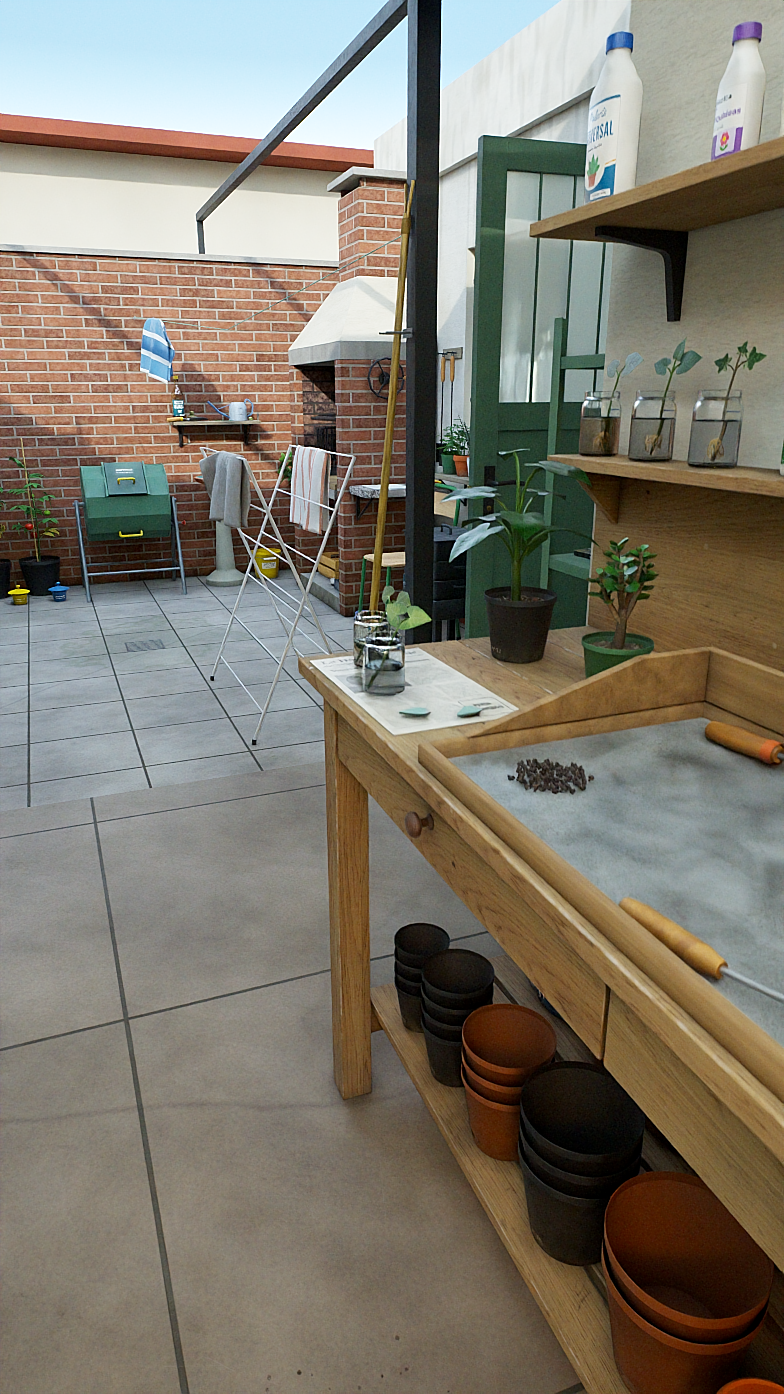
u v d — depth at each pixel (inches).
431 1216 56.89
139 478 227.02
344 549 206.14
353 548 206.88
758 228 47.98
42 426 233.86
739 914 28.63
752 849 32.72
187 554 257.98
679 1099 26.87
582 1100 47.95
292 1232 55.84
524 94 152.69
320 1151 61.83
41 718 145.77
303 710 148.88
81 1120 64.59
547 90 146.26
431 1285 52.47
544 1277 44.77
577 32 137.08
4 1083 68.11
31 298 224.15
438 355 200.91
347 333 192.90
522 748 42.21
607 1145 47.41
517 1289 52.21
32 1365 48.24
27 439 233.48
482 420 113.16
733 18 47.86
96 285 228.60
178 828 108.30
